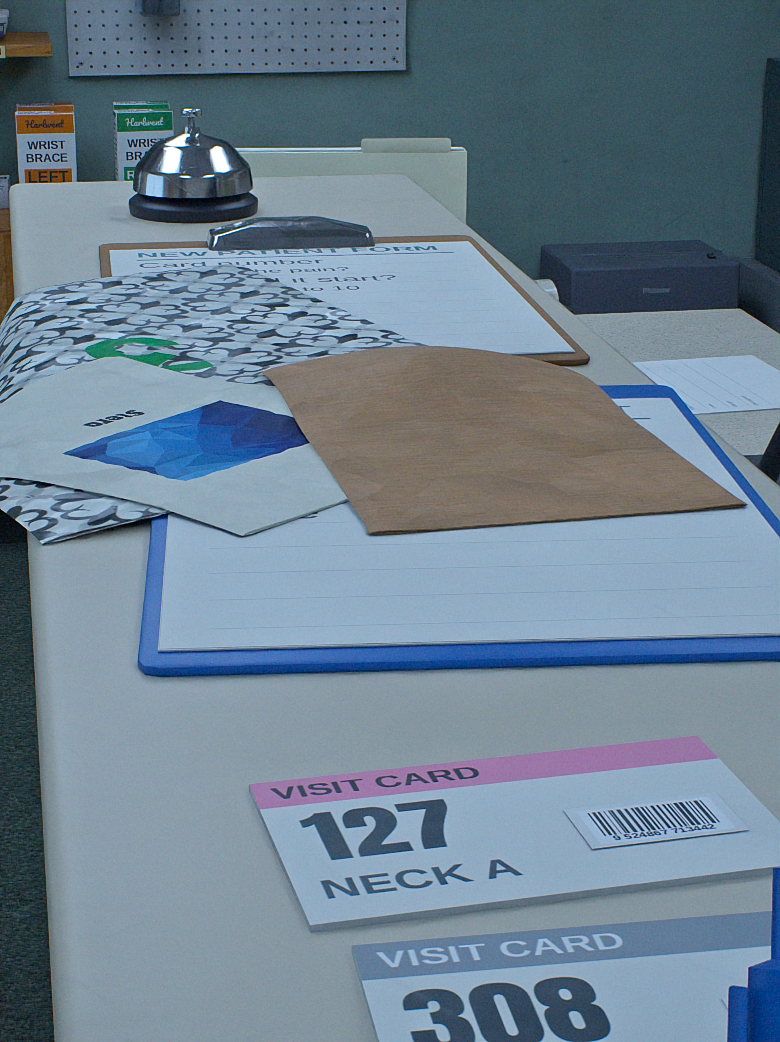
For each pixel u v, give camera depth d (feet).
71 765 1.835
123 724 1.919
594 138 14.010
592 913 1.588
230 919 1.577
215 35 13.271
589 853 1.667
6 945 8.388
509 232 14.108
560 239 14.190
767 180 14.055
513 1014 1.440
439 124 13.785
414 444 2.698
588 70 13.855
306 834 1.697
